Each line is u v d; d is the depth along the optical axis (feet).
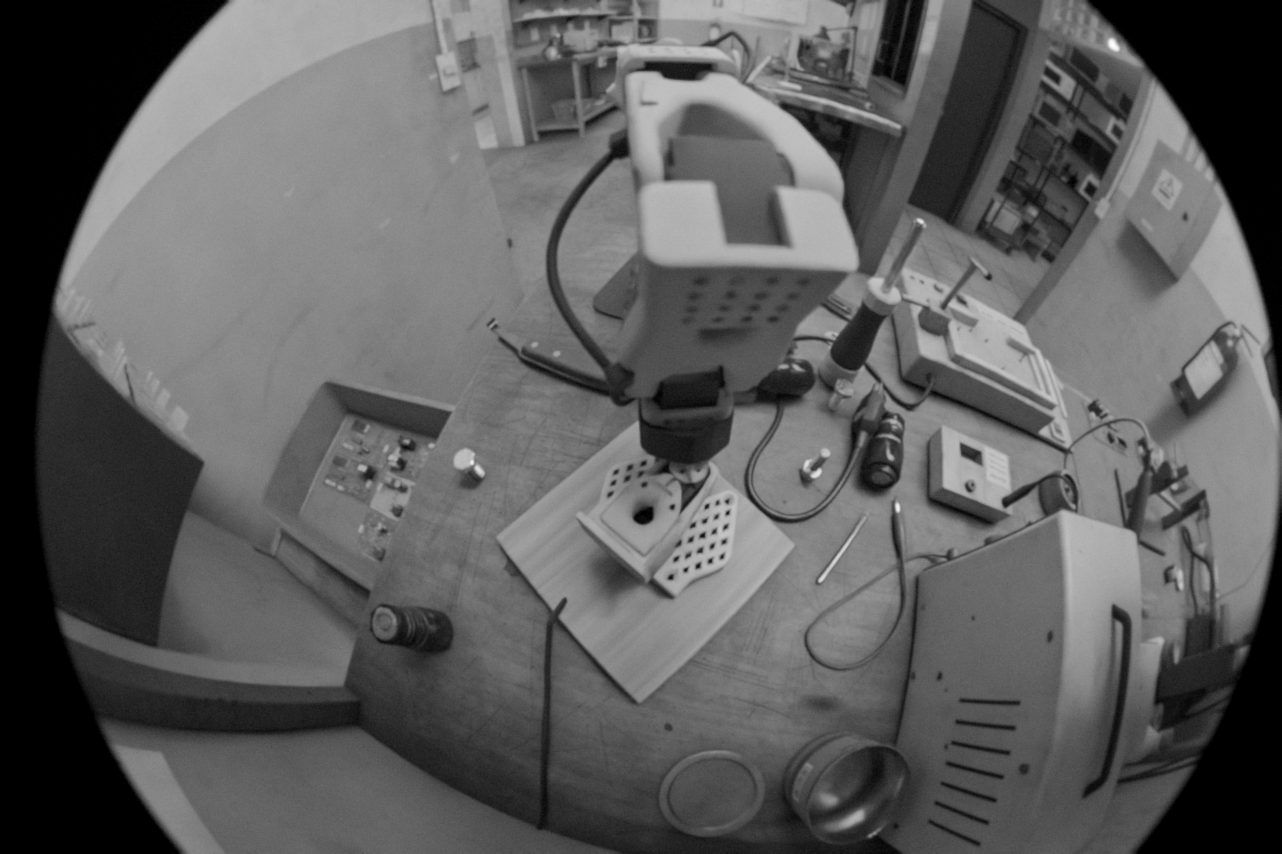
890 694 0.761
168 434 0.333
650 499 0.727
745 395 1.128
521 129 8.739
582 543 0.918
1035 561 0.470
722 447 0.759
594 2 7.507
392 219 2.284
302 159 1.212
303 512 1.852
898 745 0.664
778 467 1.066
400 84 1.554
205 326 1.030
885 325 1.356
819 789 0.649
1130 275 2.053
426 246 2.805
